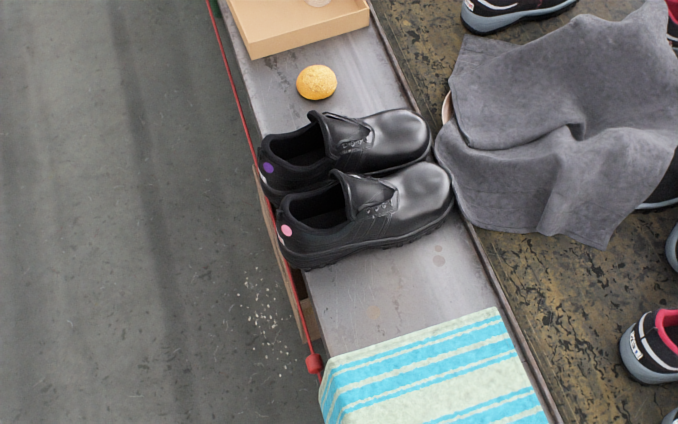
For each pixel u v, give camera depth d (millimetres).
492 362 1043
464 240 1151
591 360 1052
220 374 1802
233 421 1744
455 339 1061
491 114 1256
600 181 1090
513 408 1010
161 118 2213
